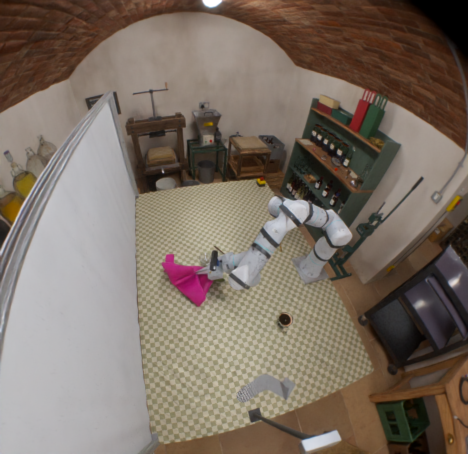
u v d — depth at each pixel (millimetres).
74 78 1753
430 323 1078
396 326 1550
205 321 1115
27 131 1140
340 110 1706
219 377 946
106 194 901
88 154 702
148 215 1614
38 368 287
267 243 835
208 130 2432
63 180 500
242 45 1817
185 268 1130
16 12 215
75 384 385
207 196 1747
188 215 1606
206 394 900
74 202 563
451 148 753
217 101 2451
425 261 2240
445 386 653
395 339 1478
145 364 981
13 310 266
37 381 273
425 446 816
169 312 1147
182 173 2895
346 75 1366
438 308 1139
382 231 1672
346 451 1118
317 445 299
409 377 1258
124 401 629
